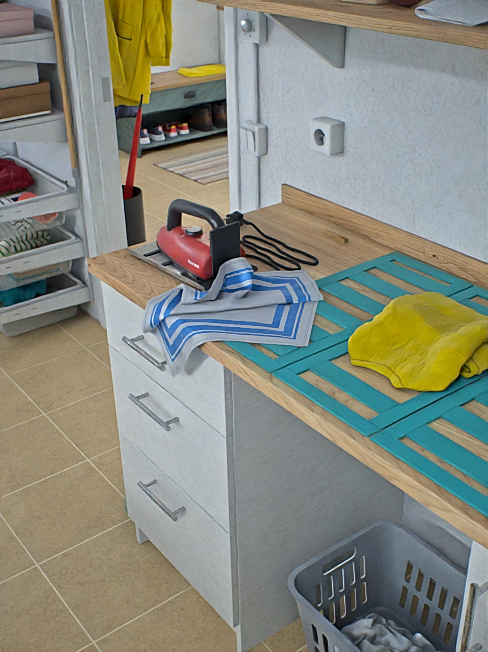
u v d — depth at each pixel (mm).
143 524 2206
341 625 2046
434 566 1944
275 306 1649
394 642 1948
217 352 1526
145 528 2203
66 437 2793
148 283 1769
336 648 1932
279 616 2033
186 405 1770
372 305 1647
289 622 2072
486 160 1636
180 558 2067
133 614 2113
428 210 1802
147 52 3590
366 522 2117
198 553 1965
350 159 1952
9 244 3387
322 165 2040
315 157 2052
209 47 6002
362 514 2091
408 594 2035
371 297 1689
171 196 4891
